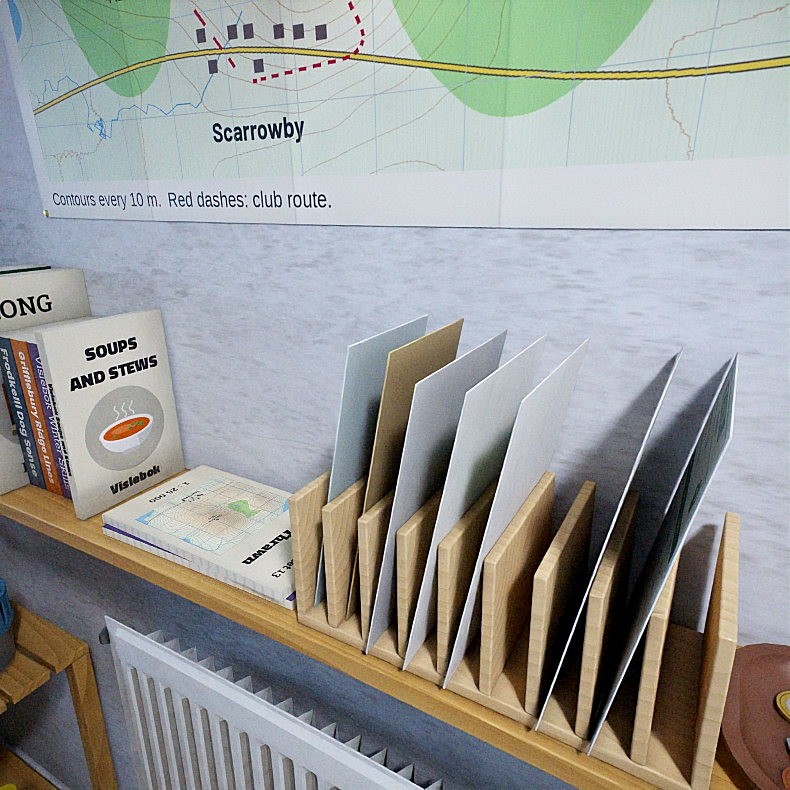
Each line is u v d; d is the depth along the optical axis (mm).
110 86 576
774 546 391
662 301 381
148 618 860
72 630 1005
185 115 538
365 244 482
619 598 389
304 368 558
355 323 511
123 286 661
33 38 610
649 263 378
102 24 557
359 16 427
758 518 391
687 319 376
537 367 431
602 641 332
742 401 375
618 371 408
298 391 571
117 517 565
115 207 626
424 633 406
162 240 606
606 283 395
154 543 534
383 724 655
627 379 406
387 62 426
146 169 585
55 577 979
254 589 471
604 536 451
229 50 493
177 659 714
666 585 316
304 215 504
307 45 455
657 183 362
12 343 597
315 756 610
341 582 422
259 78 486
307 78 463
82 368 567
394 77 427
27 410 626
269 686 751
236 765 699
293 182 499
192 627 805
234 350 600
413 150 435
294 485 615
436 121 420
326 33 444
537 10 368
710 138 342
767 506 386
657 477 416
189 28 507
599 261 393
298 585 434
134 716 803
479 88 399
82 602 955
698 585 425
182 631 822
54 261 714
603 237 387
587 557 442
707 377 381
